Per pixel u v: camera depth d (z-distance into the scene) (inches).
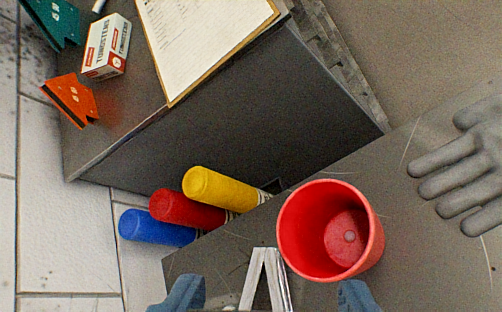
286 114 32.50
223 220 33.26
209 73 24.76
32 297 24.89
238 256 22.85
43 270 26.05
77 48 35.03
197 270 24.15
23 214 26.87
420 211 18.25
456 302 16.50
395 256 18.28
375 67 59.36
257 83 28.19
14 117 30.23
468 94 18.55
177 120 29.09
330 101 32.76
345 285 6.65
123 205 34.88
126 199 35.55
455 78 52.61
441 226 17.60
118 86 29.97
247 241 22.81
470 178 17.32
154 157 32.23
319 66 28.59
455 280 16.74
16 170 28.43
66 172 30.51
